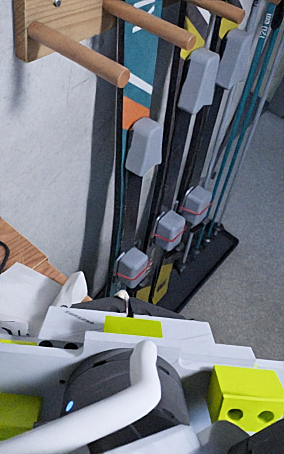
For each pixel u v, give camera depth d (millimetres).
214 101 950
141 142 762
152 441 76
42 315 599
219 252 1833
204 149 1068
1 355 187
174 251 1138
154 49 703
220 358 204
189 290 1687
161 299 1638
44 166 758
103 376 172
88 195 982
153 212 1063
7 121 608
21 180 728
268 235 1957
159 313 248
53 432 71
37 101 633
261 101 1338
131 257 1055
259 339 1624
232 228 1940
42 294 616
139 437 97
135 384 82
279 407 177
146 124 756
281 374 221
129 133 764
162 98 976
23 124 640
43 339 197
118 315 226
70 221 993
